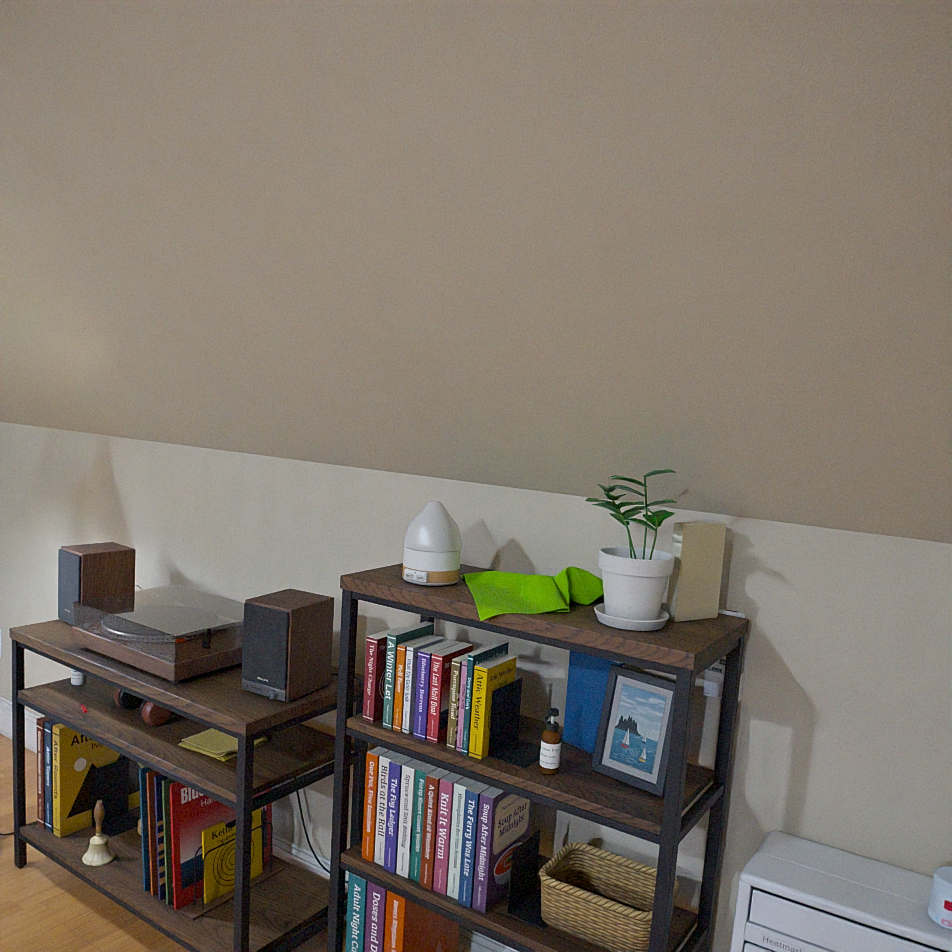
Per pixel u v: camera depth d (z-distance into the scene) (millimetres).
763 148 967
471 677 1584
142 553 2640
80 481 2817
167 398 2270
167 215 1573
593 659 1637
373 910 1746
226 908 2006
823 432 1315
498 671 1604
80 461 2812
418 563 1670
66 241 1808
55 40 1303
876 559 1469
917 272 1012
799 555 1543
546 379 1504
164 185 1500
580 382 1470
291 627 1837
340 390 1843
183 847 1986
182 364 2063
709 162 1012
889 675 1464
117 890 2040
